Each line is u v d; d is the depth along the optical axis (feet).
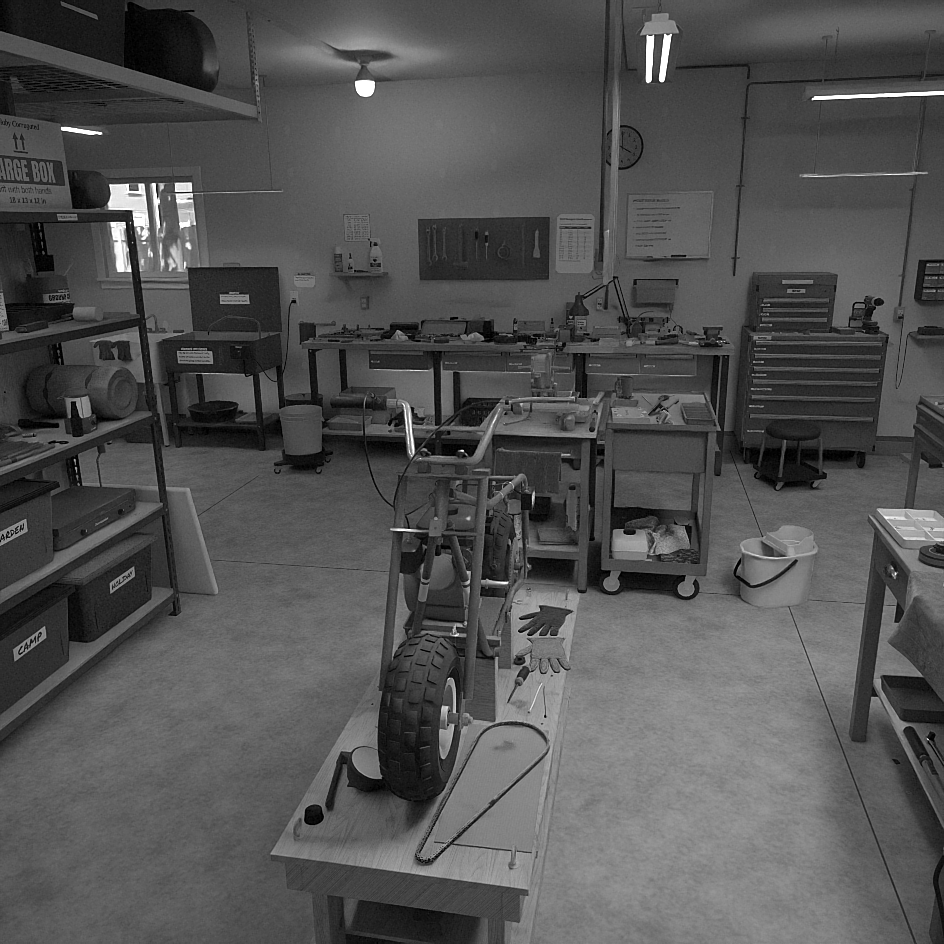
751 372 19.226
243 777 8.950
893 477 18.892
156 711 10.195
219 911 7.203
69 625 11.002
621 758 9.170
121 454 21.799
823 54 18.009
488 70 19.297
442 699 5.903
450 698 6.424
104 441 10.813
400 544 6.496
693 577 12.786
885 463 19.972
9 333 9.606
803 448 19.514
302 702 10.340
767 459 20.453
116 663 11.334
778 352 18.990
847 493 17.847
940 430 12.558
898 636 6.991
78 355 24.267
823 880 7.440
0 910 7.249
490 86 20.097
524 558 8.470
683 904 7.202
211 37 12.590
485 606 7.892
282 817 8.336
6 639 9.391
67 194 10.188
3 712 9.483
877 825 8.102
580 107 19.838
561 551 13.213
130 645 11.817
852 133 18.888
